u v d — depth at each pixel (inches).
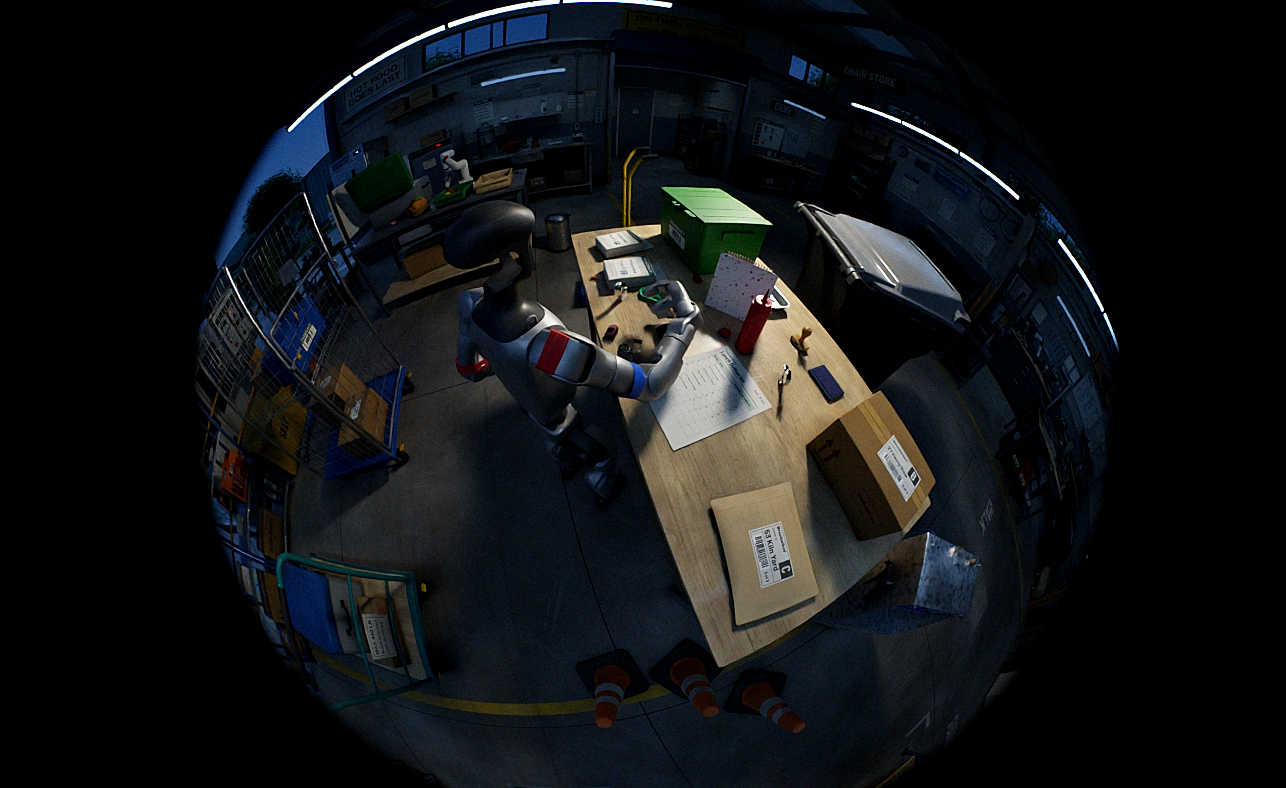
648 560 46.67
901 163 121.14
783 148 162.57
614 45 71.65
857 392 28.38
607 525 49.83
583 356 16.60
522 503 50.19
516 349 15.99
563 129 119.38
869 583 25.12
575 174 132.91
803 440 24.42
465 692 23.59
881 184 151.95
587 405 64.17
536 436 58.69
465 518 46.34
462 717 18.62
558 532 47.98
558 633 36.67
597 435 30.57
